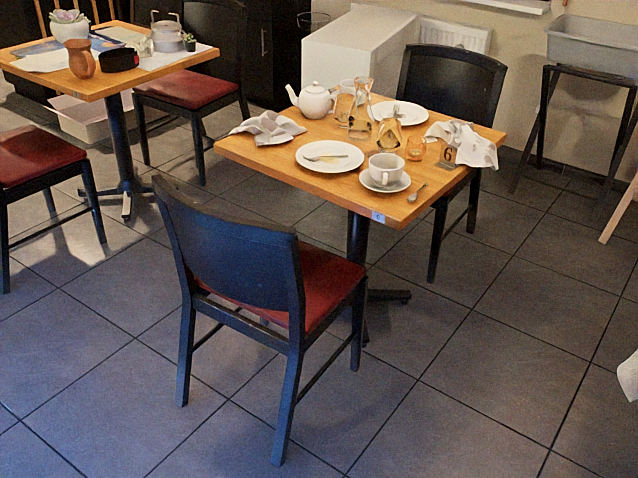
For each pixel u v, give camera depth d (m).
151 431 1.870
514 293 2.483
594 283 2.556
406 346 2.211
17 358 2.099
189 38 2.550
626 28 2.788
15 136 2.495
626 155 3.101
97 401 1.958
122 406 1.945
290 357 1.633
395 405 1.985
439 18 3.301
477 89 2.442
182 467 1.770
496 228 2.880
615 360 2.187
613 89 2.990
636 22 2.795
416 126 2.043
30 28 3.546
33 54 2.499
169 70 2.461
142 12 4.558
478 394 2.035
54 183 2.368
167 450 1.816
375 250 2.699
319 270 1.835
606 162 3.178
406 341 2.232
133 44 2.502
